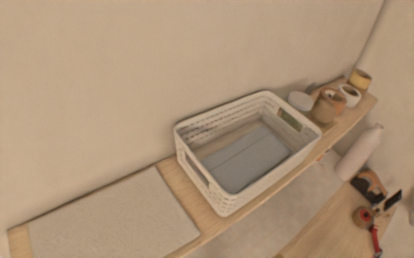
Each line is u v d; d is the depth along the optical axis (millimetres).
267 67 539
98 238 352
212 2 324
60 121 290
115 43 275
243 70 489
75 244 334
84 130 329
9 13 162
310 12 495
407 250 1027
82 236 348
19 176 287
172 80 384
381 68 921
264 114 626
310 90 679
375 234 851
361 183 1050
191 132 494
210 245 832
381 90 962
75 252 323
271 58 524
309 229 913
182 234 384
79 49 247
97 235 355
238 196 347
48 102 260
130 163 453
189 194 457
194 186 472
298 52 585
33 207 343
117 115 356
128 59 304
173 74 376
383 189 977
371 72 975
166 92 393
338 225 931
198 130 505
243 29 405
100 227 368
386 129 1005
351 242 865
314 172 1160
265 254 820
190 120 468
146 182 455
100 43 261
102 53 272
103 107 328
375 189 1101
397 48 812
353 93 808
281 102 560
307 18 505
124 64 305
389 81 908
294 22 484
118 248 346
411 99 838
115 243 352
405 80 835
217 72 442
